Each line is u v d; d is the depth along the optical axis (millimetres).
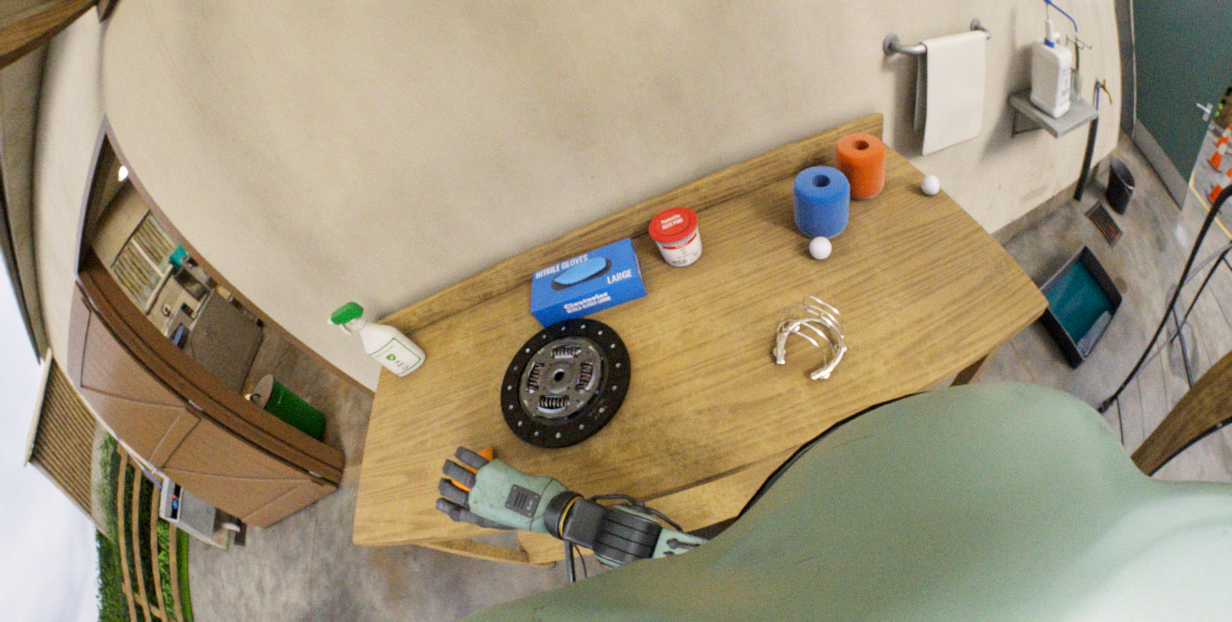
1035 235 1269
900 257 646
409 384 933
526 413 737
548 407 726
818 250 694
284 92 587
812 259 727
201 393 1278
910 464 56
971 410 58
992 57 709
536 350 827
